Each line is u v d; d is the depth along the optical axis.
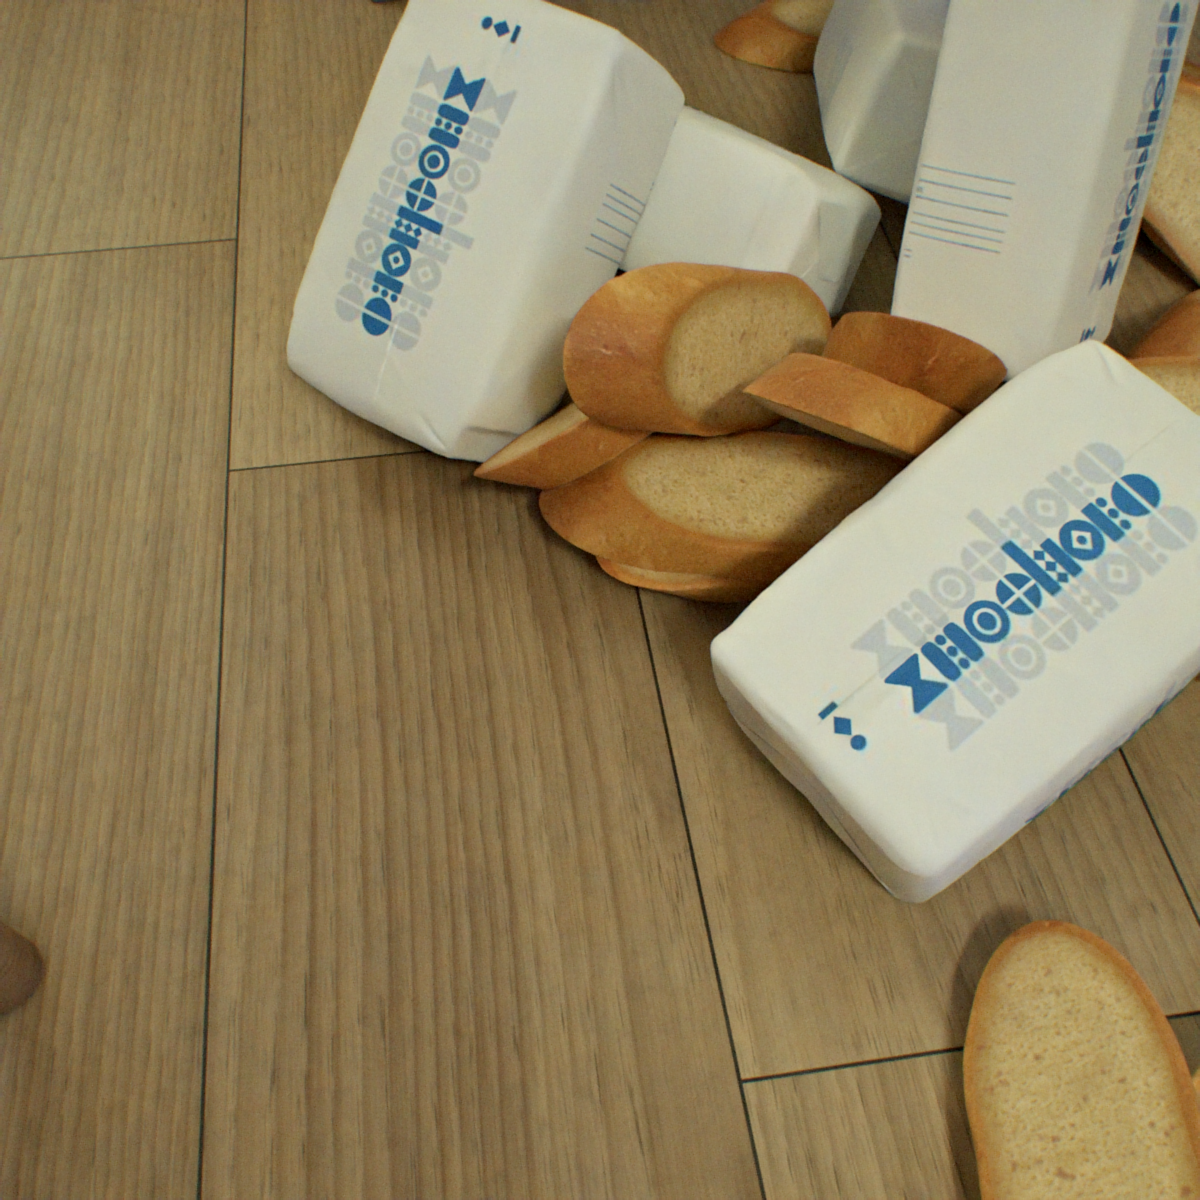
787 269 0.531
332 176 0.690
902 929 0.432
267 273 0.639
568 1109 0.396
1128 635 0.391
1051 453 0.414
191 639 0.503
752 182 0.522
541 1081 0.401
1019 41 0.462
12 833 0.451
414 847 0.449
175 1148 0.387
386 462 0.562
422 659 0.498
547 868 0.445
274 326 0.615
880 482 0.502
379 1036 0.409
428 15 0.502
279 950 0.426
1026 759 0.385
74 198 0.675
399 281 0.508
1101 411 0.418
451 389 0.503
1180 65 0.518
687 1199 0.380
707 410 0.487
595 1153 0.388
